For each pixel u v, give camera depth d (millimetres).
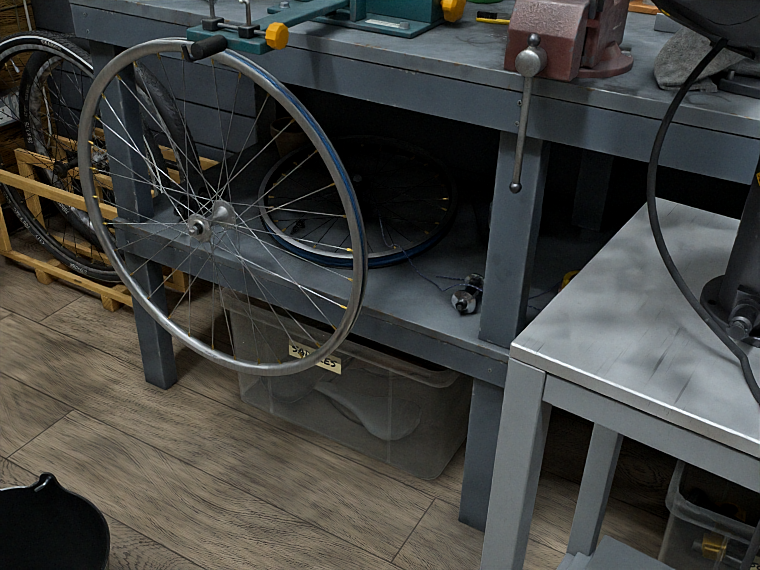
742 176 1004
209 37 1030
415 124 1912
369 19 1275
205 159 2274
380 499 1652
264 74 1238
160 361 1879
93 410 1861
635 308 779
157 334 1838
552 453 1777
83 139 1497
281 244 1603
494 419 1433
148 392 1919
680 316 769
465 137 1860
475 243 1650
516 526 827
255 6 1369
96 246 2404
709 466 662
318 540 1560
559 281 1504
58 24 2373
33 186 2119
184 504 1629
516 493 806
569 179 1777
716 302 773
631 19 1353
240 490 1664
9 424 1815
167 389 1930
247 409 1876
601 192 1658
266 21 1120
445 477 1708
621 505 1654
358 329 1485
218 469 1713
